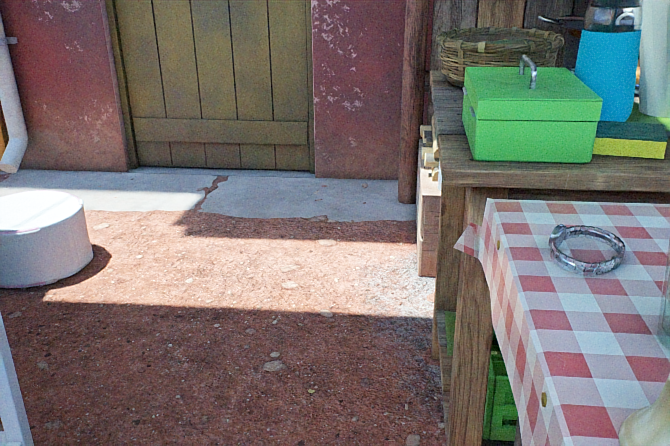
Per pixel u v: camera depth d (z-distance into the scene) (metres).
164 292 2.039
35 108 2.972
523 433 0.518
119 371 1.674
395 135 2.861
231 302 1.980
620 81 0.998
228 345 1.774
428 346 1.767
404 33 2.440
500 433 1.196
